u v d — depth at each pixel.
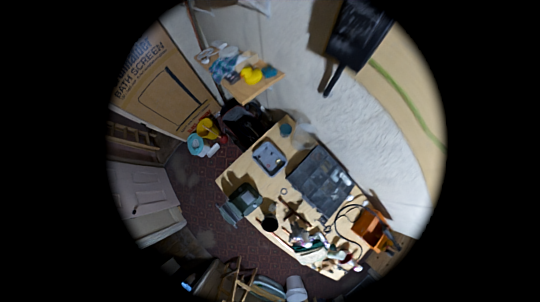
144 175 0.805
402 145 0.183
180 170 1.301
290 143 0.585
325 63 0.239
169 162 1.328
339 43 0.120
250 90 0.377
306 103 0.459
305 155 0.568
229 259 0.950
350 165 0.501
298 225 0.427
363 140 0.323
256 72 0.355
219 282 0.573
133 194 0.497
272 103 0.744
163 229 0.644
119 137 0.606
